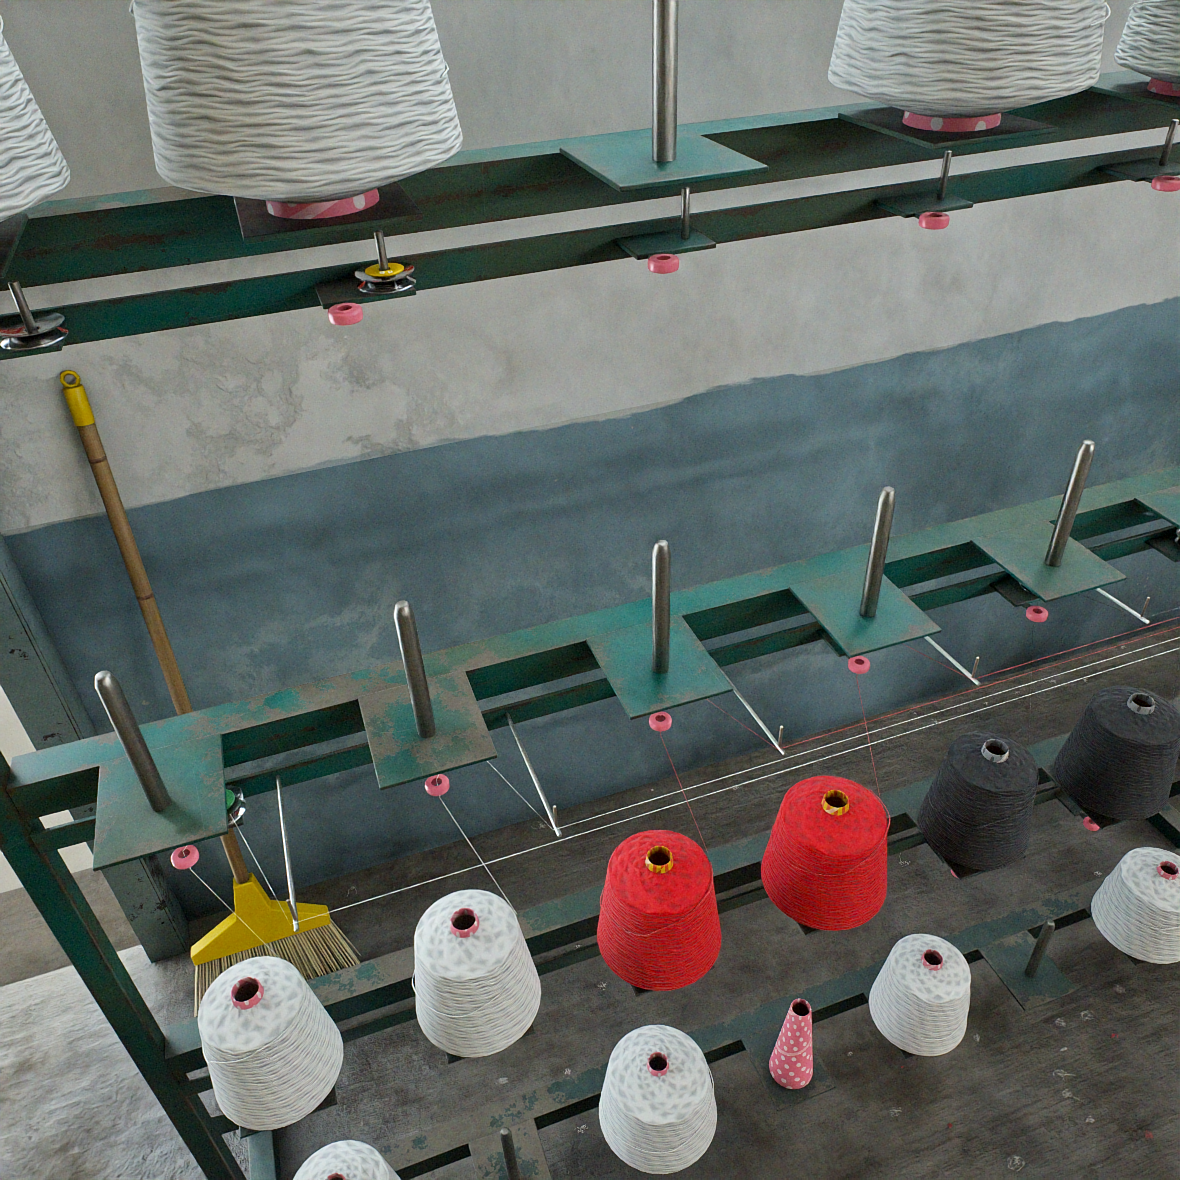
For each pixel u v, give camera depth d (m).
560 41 1.255
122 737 0.730
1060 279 1.754
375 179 0.502
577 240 0.708
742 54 1.342
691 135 0.682
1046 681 2.371
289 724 0.873
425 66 0.509
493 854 2.018
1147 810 1.246
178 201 0.612
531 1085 1.631
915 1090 1.599
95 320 0.629
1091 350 1.878
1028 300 1.756
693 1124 1.307
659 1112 1.292
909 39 0.600
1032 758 1.178
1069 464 2.040
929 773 2.149
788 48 1.359
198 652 1.581
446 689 0.883
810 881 1.111
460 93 1.250
